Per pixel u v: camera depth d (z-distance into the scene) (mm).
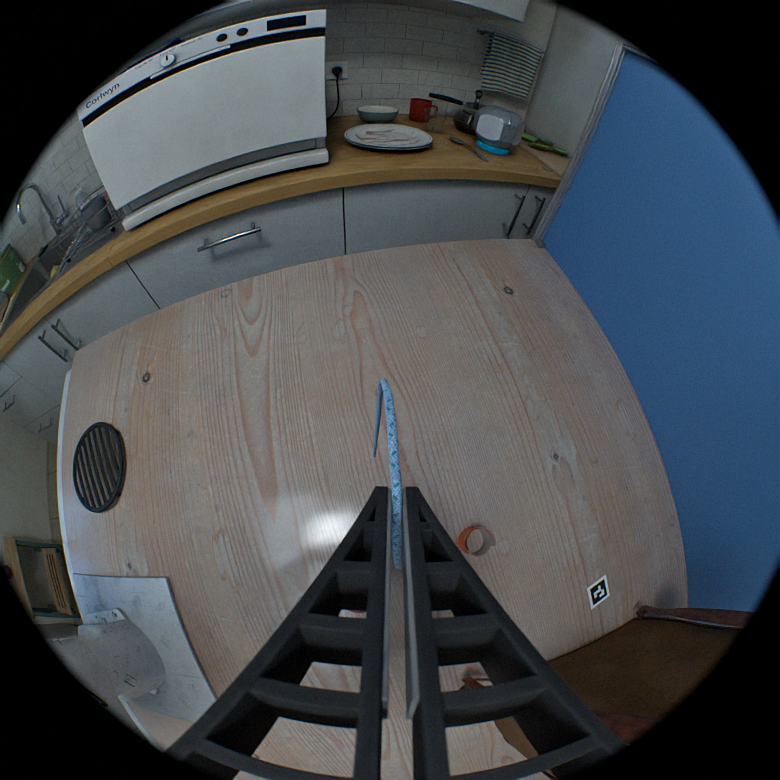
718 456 312
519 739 159
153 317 515
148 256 538
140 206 457
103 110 155
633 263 440
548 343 554
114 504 356
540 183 711
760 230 117
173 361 477
